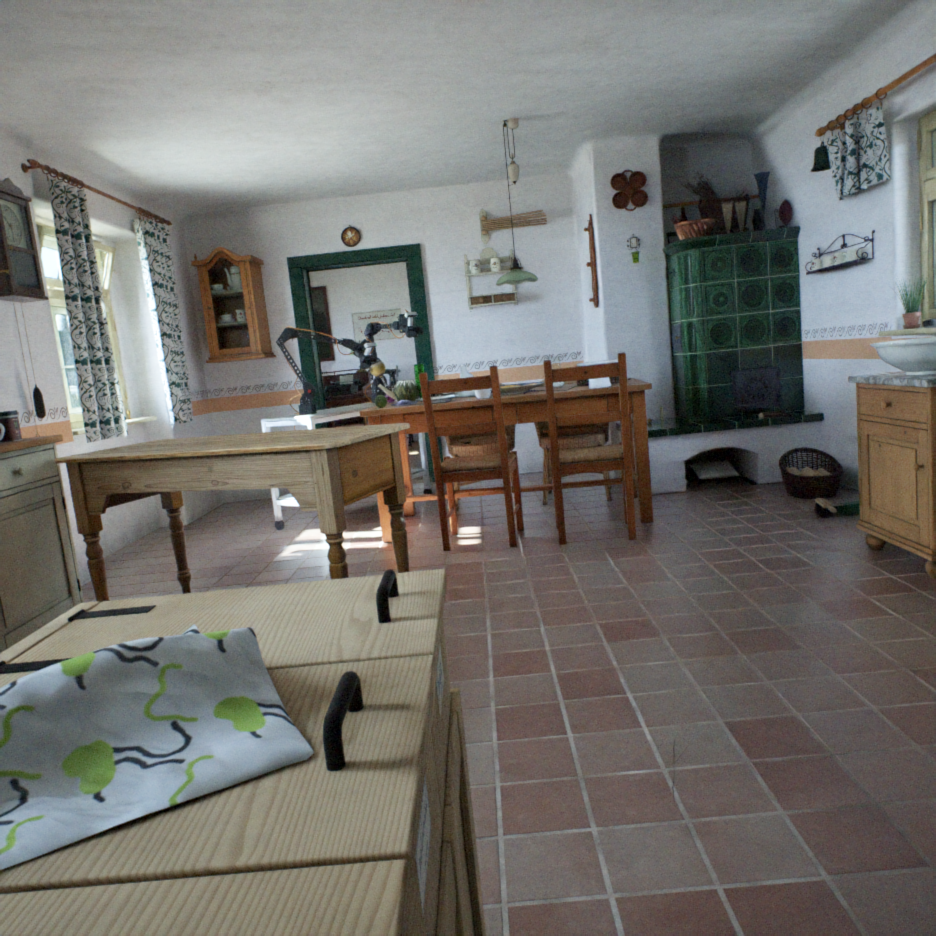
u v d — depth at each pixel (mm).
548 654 2499
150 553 4675
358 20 2998
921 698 1964
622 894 1378
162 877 440
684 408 5203
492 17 3093
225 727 586
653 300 5285
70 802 516
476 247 6060
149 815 501
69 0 2625
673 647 2448
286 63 3339
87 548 3069
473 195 6003
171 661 628
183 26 2899
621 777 1746
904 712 1904
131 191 5100
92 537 3061
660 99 4377
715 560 3339
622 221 5211
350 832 460
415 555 3962
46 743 560
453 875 725
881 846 1431
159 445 3159
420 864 561
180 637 650
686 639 2502
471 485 5962
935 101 3448
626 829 1558
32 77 3215
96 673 605
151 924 398
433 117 4282
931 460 2729
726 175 5534
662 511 4389
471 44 3339
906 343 2824
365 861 437
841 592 2788
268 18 2905
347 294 9502
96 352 4210
